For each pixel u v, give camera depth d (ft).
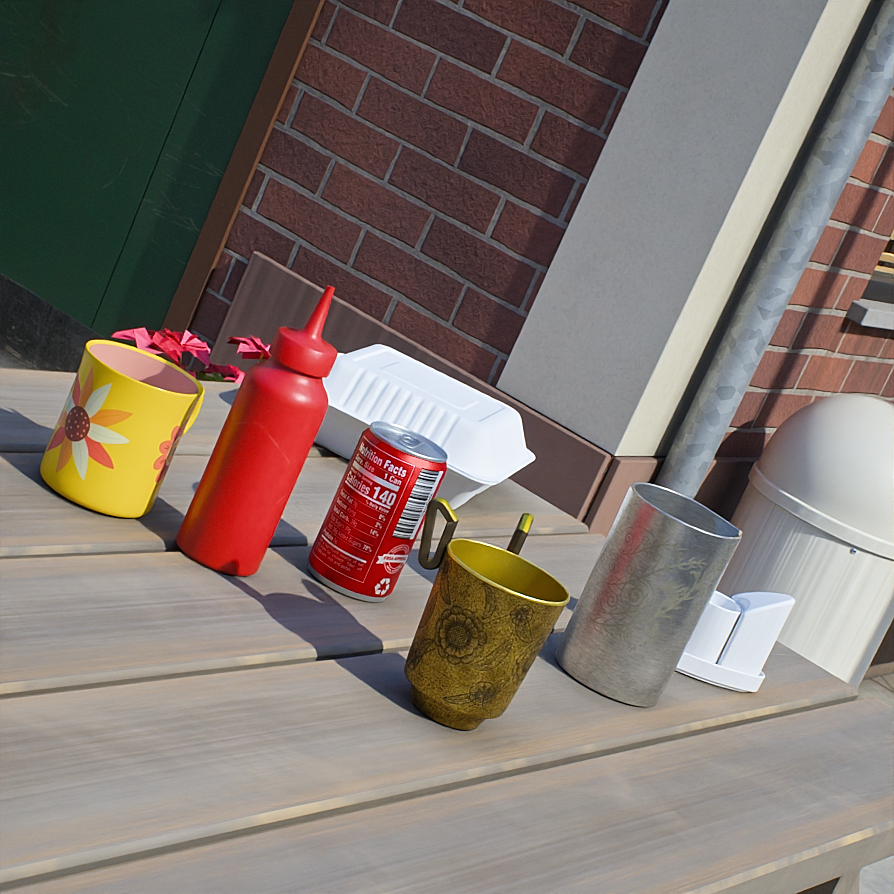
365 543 5.366
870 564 11.972
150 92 12.853
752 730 5.773
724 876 4.749
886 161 12.395
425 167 11.946
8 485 5.152
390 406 6.462
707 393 11.585
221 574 5.189
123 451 5.163
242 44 12.534
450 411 6.475
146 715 4.275
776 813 5.257
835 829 5.328
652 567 5.435
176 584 5.004
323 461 6.447
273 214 12.433
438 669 4.810
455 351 11.853
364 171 12.137
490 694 4.821
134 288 12.910
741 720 5.866
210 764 4.189
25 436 5.533
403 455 5.320
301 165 12.341
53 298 13.206
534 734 5.067
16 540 4.848
